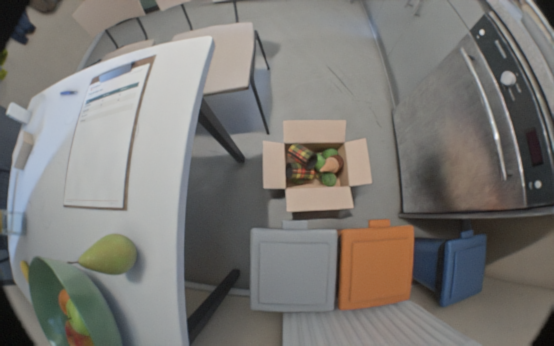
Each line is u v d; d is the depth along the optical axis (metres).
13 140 0.499
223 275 0.894
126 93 0.291
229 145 0.731
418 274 0.675
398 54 0.884
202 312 0.442
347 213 0.961
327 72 1.156
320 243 0.517
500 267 0.561
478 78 0.348
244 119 1.082
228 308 0.678
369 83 1.139
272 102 1.105
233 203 0.978
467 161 0.465
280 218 0.960
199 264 0.905
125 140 0.268
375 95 1.118
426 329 0.338
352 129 1.064
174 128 0.274
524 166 0.249
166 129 0.274
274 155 0.851
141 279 0.222
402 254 0.498
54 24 0.698
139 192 0.252
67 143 0.276
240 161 0.982
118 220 0.242
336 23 1.279
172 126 0.275
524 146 0.247
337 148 0.981
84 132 0.276
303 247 0.511
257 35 0.768
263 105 1.101
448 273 0.483
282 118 1.080
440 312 0.495
